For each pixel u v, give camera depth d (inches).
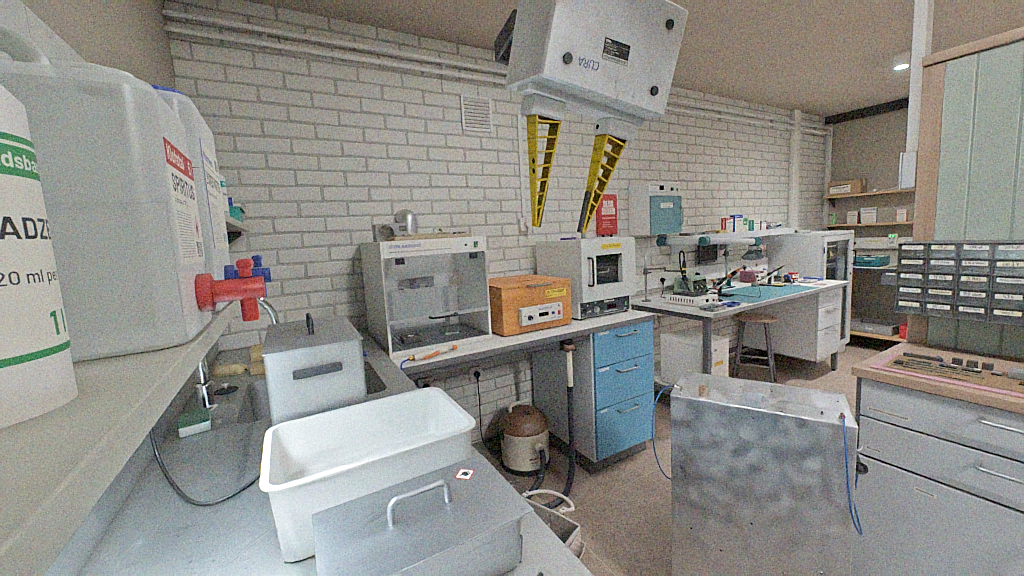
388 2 71.80
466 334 75.93
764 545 45.26
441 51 86.83
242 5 68.83
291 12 72.48
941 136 53.60
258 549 23.95
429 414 34.55
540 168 101.60
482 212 94.51
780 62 109.21
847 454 39.92
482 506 21.62
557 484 83.98
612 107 10.84
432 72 84.31
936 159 54.18
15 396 8.00
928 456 44.81
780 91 134.03
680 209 116.62
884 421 48.34
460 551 19.54
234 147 69.82
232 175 69.92
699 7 79.15
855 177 167.03
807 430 41.57
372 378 58.21
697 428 47.82
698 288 122.57
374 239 75.12
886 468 48.17
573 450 79.18
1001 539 40.63
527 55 9.79
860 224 160.57
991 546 41.29
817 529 42.17
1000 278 46.54
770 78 121.16
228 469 32.83
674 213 115.44
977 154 51.03
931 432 44.39
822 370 138.29
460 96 89.15
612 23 9.53
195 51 66.17
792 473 42.82
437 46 86.25
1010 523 39.99
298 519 22.41
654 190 111.39
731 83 123.66
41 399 8.40
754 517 45.49
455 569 19.53
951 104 52.50
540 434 87.03
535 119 10.21
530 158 10.79
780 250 151.67
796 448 42.33
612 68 9.85
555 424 96.14
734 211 144.40
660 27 10.12
